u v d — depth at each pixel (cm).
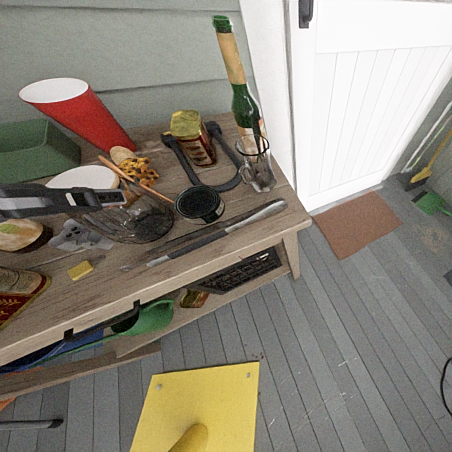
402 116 90.9
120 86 38.1
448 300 106.6
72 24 30.2
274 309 94.0
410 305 102.7
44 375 44.6
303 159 80.2
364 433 74.4
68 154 34.1
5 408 67.3
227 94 49.0
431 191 152.7
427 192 150.5
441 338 95.8
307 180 95.0
